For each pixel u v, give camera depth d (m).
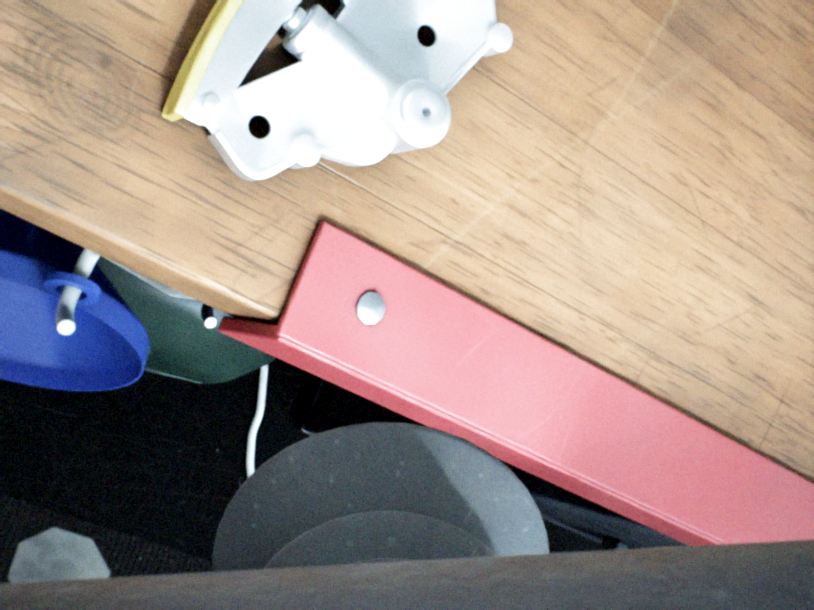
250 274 0.291
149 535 1.178
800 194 0.390
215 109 0.273
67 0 0.265
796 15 0.384
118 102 0.272
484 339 0.325
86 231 0.272
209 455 1.206
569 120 0.339
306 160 0.287
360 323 0.305
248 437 1.222
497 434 0.329
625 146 0.350
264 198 0.292
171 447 1.185
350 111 0.294
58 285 0.613
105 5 0.269
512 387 0.331
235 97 0.280
